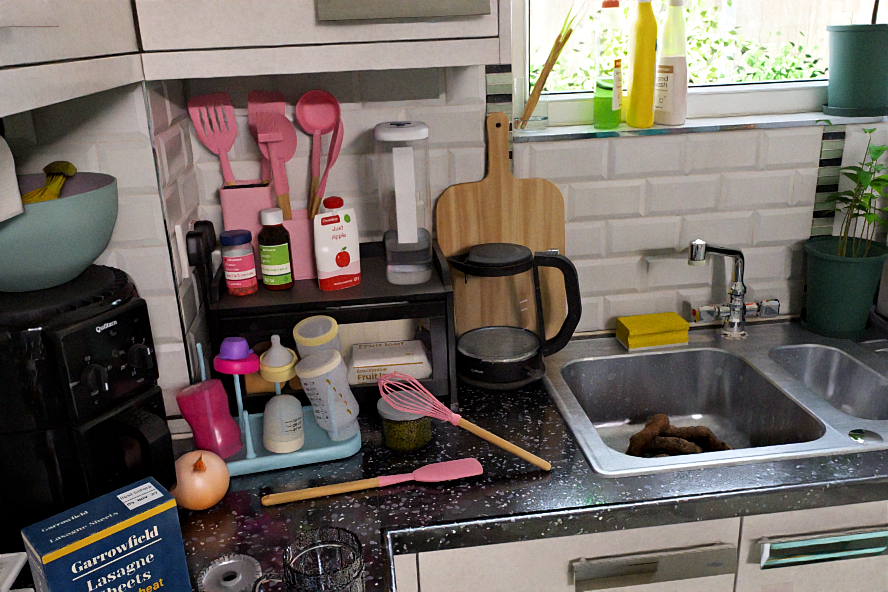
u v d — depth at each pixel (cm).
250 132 138.1
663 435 147.1
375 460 116.0
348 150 141.5
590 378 148.6
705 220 154.5
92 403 94.5
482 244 140.6
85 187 108.7
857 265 145.3
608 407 150.6
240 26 103.5
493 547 104.3
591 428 122.1
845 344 148.8
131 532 72.2
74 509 73.3
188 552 97.0
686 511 103.9
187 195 130.5
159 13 101.8
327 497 107.3
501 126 141.3
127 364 98.4
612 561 104.7
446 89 140.5
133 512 72.5
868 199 145.2
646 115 147.8
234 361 116.7
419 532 99.7
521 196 145.0
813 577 113.0
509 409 129.6
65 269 96.1
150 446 95.6
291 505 105.8
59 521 71.5
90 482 95.7
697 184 151.8
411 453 117.5
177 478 102.6
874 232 160.0
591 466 111.6
